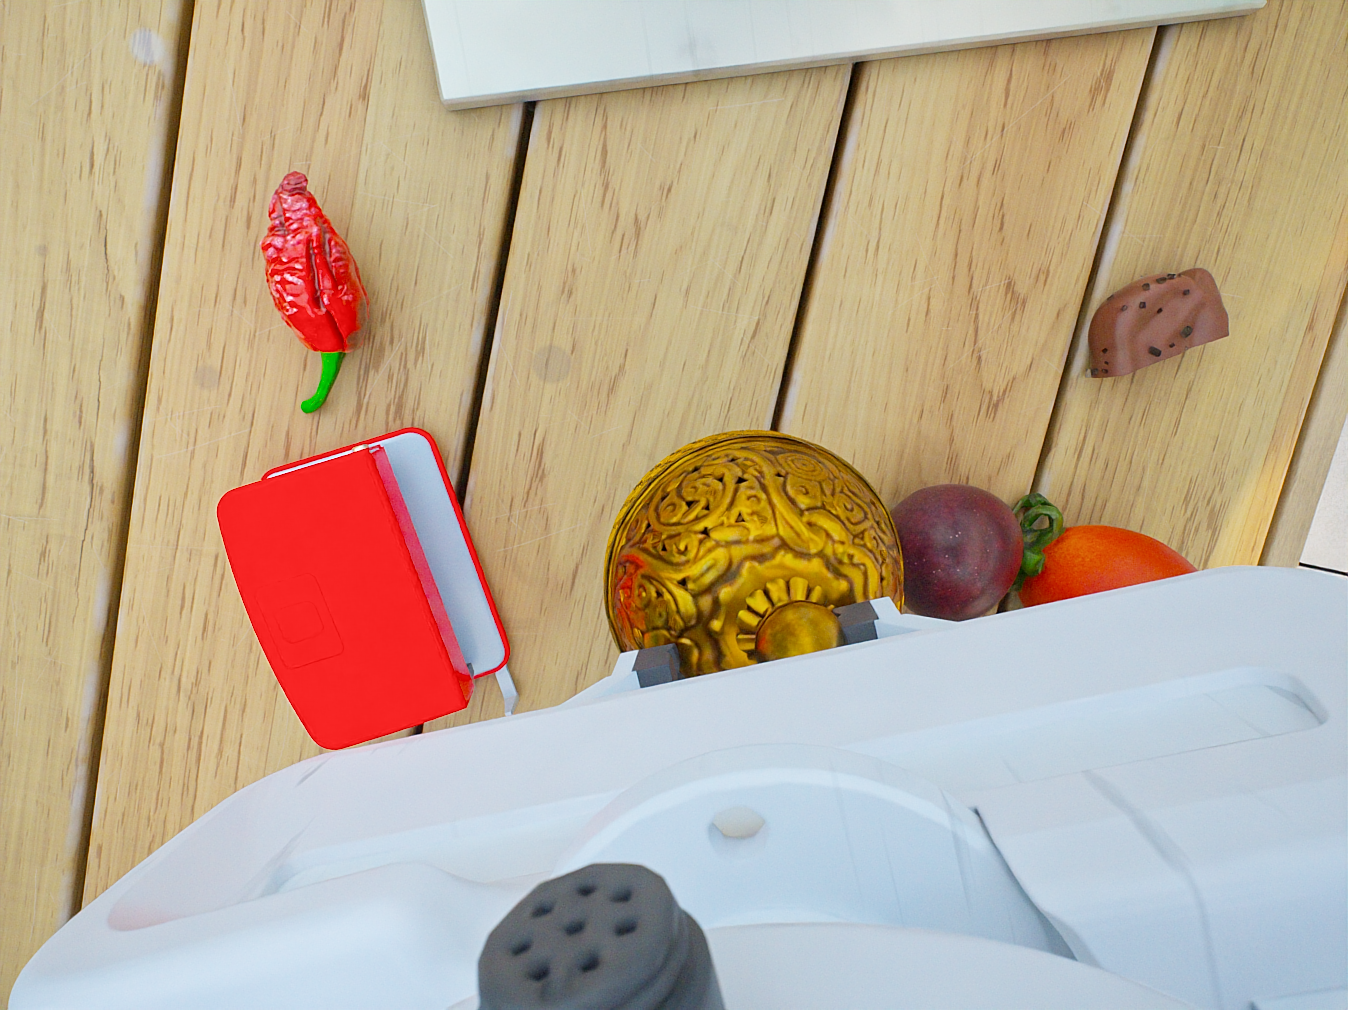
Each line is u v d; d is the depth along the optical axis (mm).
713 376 297
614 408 294
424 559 267
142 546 281
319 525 245
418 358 283
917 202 296
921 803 79
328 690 254
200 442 278
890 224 296
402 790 126
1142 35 297
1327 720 86
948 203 298
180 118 270
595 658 308
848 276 297
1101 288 311
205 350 273
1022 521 309
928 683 117
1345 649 99
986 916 80
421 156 272
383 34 265
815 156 289
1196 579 130
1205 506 331
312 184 269
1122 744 95
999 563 265
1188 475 328
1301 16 304
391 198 273
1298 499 402
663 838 81
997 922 80
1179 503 329
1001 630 129
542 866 99
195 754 295
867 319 301
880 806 78
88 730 290
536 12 261
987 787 93
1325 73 308
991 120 295
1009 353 310
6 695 283
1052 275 307
